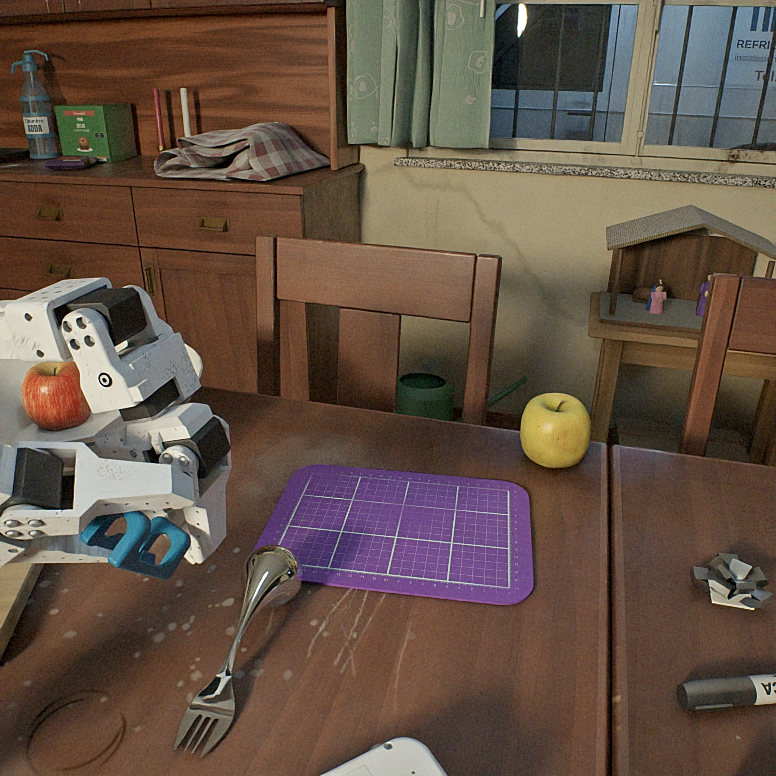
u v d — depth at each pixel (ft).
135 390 1.130
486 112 5.680
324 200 5.958
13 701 1.436
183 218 5.832
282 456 2.386
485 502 2.124
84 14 6.161
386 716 1.425
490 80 5.530
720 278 2.815
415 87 5.982
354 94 5.826
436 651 1.589
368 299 3.311
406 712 1.434
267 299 3.477
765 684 1.421
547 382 7.202
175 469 1.144
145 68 6.886
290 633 1.636
